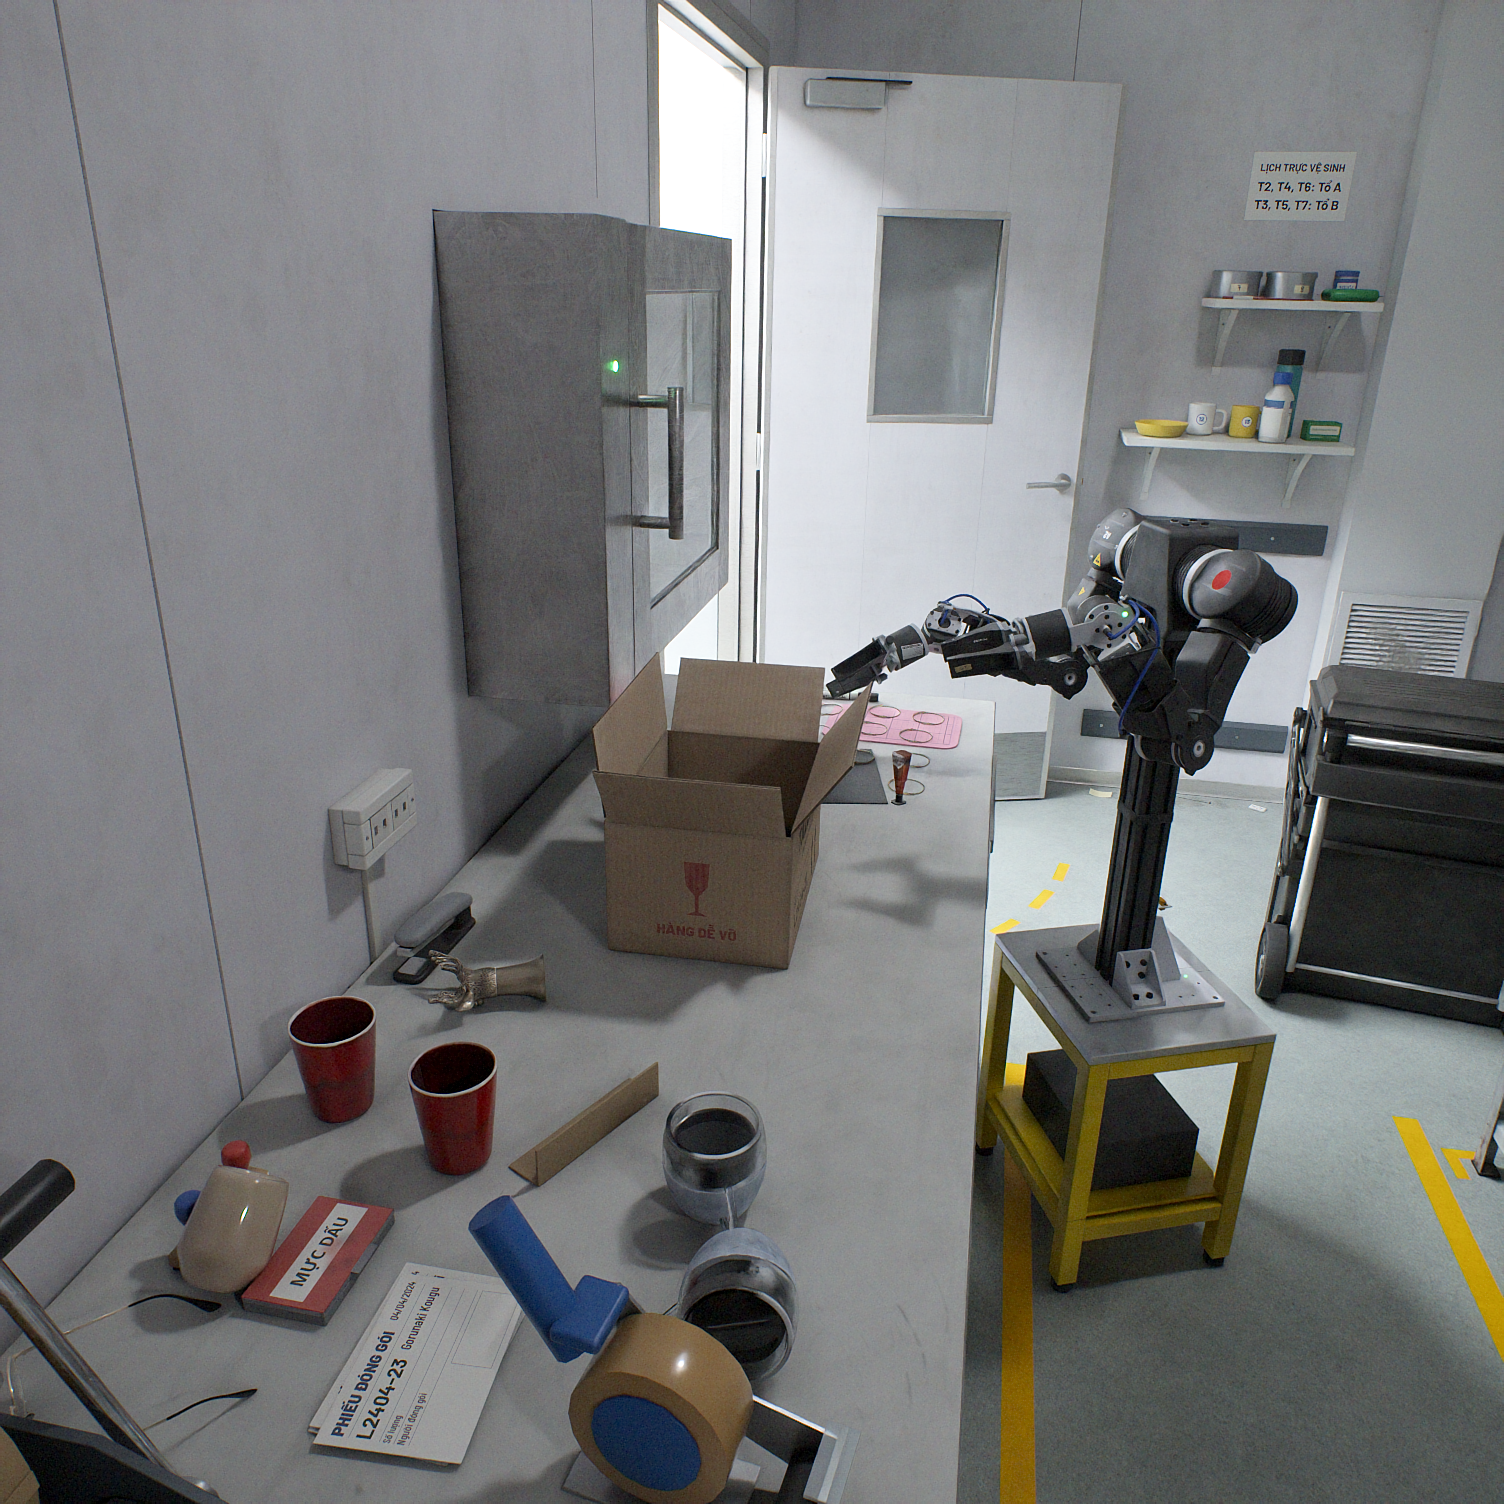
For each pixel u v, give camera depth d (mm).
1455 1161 2250
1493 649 3515
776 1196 1033
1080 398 3327
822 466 3287
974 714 2198
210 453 1020
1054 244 3163
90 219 864
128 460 924
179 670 1006
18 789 847
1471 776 2483
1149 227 3301
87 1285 927
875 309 3153
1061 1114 2006
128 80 888
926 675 3566
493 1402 839
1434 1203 2145
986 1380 1780
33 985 878
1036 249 3161
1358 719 2533
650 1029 1258
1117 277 3362
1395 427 3244
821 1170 1064
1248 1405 1750
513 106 1552
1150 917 1883
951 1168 1070
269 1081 1164
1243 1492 1623
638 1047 1228
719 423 2005
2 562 815
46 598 856
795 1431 768
